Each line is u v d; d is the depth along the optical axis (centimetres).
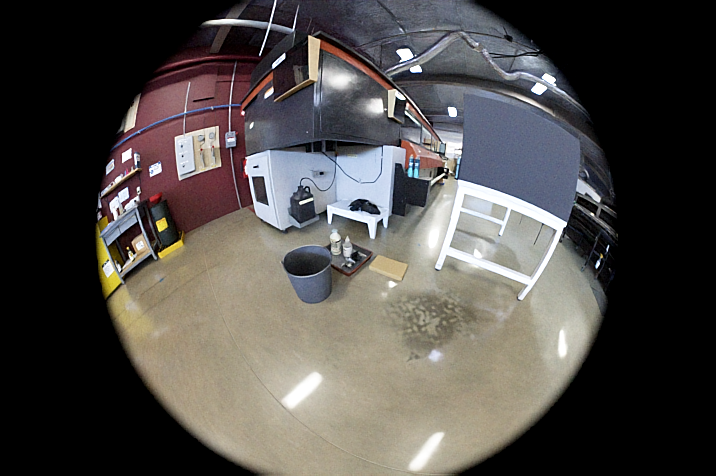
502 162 57.1
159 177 90.9
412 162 148.7
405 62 170.0
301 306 85.9
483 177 68.7
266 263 119.4
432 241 154.8
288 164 137.2
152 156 64.0
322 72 58.4
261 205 162.6
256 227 179.7
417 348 62.0
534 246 137.9
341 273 114.0
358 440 21.8
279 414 28.5
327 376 50.3
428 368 51.2
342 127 91.4
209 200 190.8
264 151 119.8
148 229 88.5
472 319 71.3
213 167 177.1
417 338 67.2
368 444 19.7
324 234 165.6
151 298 45.6
